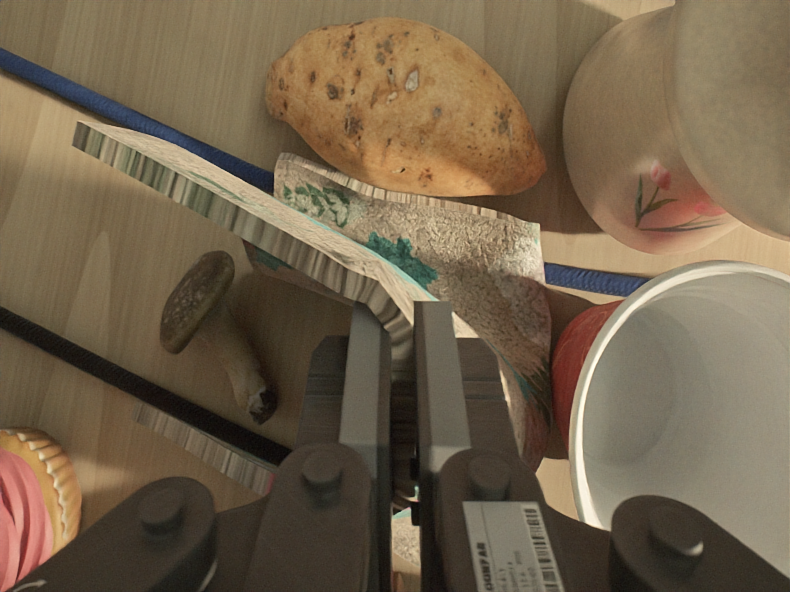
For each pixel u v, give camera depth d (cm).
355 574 7.2
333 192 28.7
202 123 31.5
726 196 17.2
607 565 7.9
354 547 7.5
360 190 28.0
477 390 10.7
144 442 31.0
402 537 25.1
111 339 31.4
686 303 22.8
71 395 31.5
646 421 28.4
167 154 14.1
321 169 28.5
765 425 22.5
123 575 7.4
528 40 30.0
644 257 28.9
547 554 7.3
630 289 28.2
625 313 18.7
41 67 32.1
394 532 24.9
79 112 32.2
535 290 27.7
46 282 31.9
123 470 31.0
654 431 28.3
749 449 23.3
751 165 16.7
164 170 12.7
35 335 31.1
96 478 31.1
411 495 11.7
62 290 31.8
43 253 32.0
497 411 10.3
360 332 11.4
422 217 27.9
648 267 28.8
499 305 28.3
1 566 26.3
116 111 31.3
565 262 29.2
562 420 24.0
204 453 16.4
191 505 8.2
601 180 25.7
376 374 10.4
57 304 31.8
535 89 29.8
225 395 30.6
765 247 28.4
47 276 32.0
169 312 28.1
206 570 7.9
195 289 27.9
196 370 30.9
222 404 30.6
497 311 28.3
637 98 22.4
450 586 7.3
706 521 7.7
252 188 15.9
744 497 22.7
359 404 9.8
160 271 31.3
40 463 28.5
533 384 25.8
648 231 25.4
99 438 31.2
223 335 28.9
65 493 29.3
